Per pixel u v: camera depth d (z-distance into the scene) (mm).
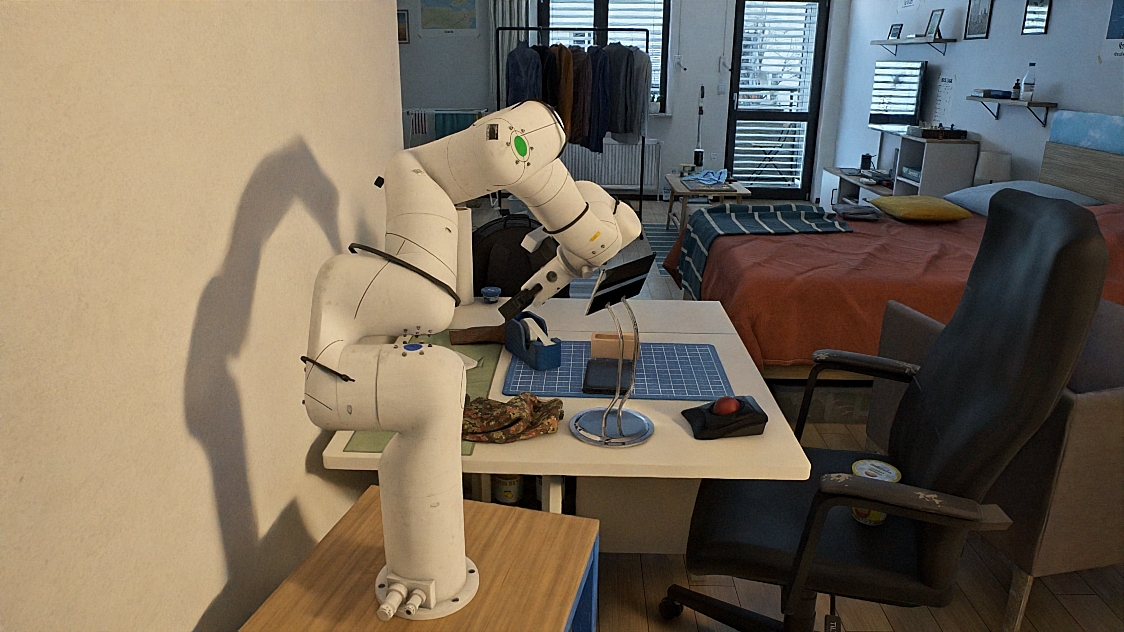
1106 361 2004
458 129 7165
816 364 1755
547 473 1218
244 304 1010
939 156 4754
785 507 1520
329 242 1355
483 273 2284
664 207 7381
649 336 1765
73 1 644
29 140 597
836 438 2851
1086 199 3475
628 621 1905
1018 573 1657
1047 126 4020
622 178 7559
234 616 987
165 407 815
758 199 7861
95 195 686
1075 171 3702
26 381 600
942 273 2832
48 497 627
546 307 1966
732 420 1294
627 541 2019
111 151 708
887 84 5999
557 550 987
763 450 1252
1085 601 1960
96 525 694
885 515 1465
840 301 2723
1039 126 4094
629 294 1280
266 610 869
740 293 2755
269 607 874
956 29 5039
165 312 812
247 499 1027
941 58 5259
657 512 1987
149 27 765
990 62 4606
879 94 6164
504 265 2267
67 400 652
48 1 612
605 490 1970
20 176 588
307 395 790
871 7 6569
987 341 1339
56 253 634
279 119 1114
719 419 1301
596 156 7497
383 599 877
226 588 964
